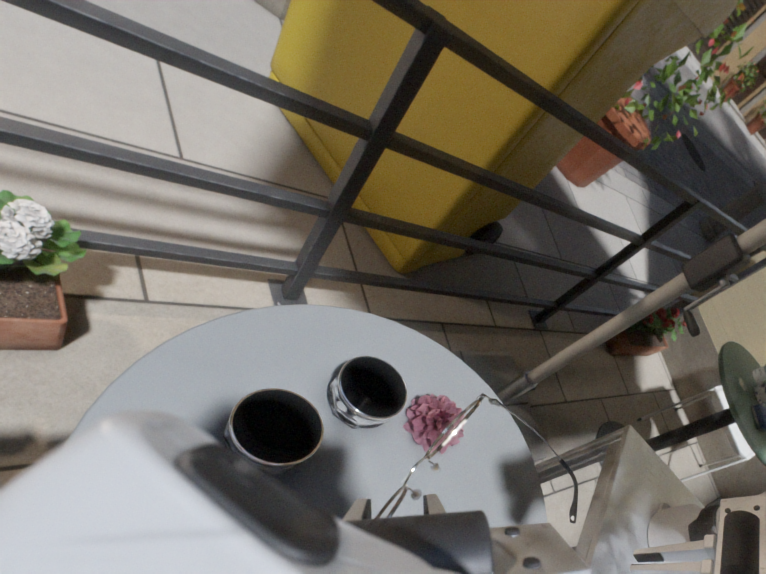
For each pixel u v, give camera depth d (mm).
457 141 1346
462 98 1279
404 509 597
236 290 1279
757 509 446
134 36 654
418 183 1478
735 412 1623
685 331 3004
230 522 69
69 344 988
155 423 76
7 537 64
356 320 650
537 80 1165
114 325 1055
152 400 452
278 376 546
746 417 1666
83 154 783
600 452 1047
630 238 1739
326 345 604
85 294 1038
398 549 98
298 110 836
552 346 2258
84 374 987
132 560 65
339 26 1352
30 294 875
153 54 682
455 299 1891
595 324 2641
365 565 84
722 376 1675
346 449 572
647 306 1191
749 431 1634
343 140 1538
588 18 1052
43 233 781
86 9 617
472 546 145
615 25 1066
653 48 1339
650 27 1213
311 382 571
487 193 1558
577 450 1095
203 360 496
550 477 1163
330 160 1605
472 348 1856
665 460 2638
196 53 710
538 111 1217
